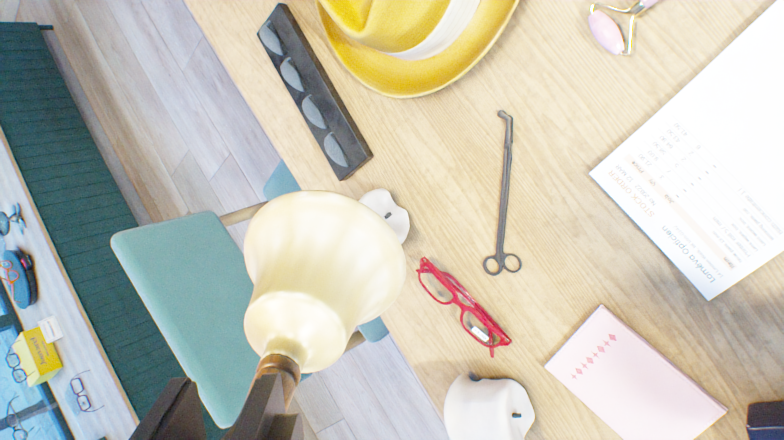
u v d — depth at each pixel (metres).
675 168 0.451
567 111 0.503
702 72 0.424
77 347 2.077
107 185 2.370
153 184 2.382
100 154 2.432
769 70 0.396
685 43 0.434
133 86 2.320
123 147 2.472
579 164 0.506
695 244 0.453
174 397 0.159
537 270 0.554
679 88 0.444
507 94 0.534
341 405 1.927
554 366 0.556
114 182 2.400
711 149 0.432
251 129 1.915
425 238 0.630
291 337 0.212
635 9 0.438
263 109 0.753
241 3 0.735
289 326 0.213
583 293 0.530
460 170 0.584
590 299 0.527
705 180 0.439
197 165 2.155
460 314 0.600
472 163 0.573
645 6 0.434
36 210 2.093
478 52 0.533
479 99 0.553
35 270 2.193
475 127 0.562
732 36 0.412
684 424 0.487
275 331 0.214
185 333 0.907
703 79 0.425
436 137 0.593
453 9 0.514
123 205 2.366
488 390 0.564
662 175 0.458
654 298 0.490
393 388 1.755
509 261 0.571
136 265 0.939
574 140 0.505
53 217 2.139
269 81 0.734
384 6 0.476
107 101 2.478
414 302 0.660
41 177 2.193
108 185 2.374
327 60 0.665
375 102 0.634
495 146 0.553
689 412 0.482
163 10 2.082
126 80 2.344
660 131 0.452
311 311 0.214
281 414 0.162
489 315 0.598
